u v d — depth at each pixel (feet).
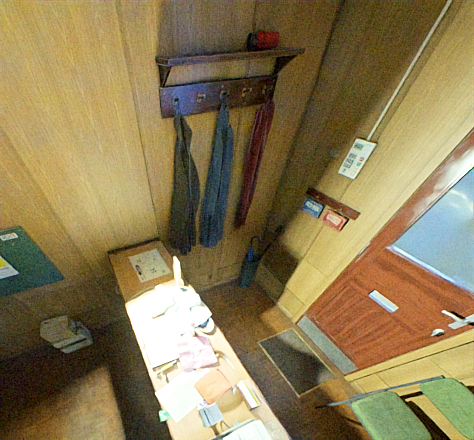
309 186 5.030
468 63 2.552
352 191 4.232
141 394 6.227
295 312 7.274
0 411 6.067
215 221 5.789
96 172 3.833
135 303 4.212
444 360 3.912
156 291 4.390
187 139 3.701
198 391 3.112
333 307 5.770
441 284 3.544
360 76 3.474
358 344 5.496
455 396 3.658
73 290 5.848
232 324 7.608
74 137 3.335
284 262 6.822
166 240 5.757
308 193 5.085
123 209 4.584
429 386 3.966
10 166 3.304
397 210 3.675
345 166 4.103
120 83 3.068
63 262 5.027
